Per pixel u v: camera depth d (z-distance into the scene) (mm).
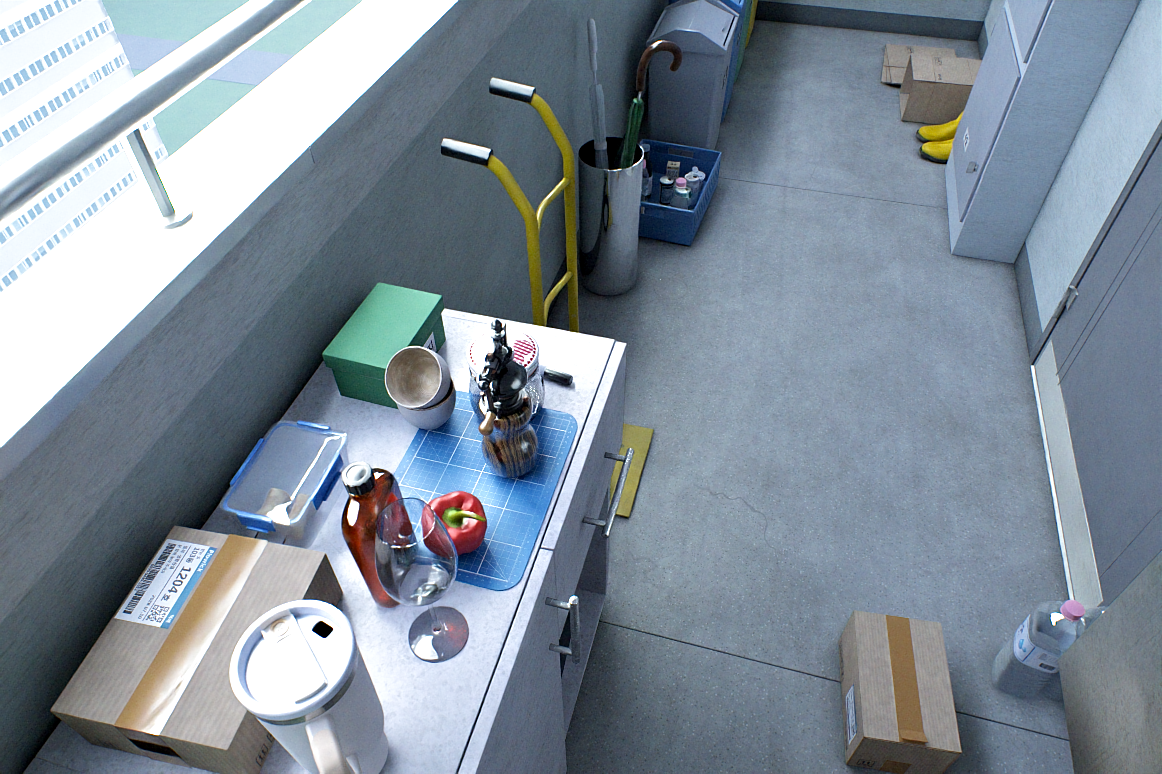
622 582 1914
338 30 1371
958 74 3399
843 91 3705
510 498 1048
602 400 1176
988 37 3854
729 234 2914
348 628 668
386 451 1108
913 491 2097
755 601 1876
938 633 1658
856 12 4145
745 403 2322
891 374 2402
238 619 834
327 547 999
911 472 2141
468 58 1586
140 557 939
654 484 2118
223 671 794
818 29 4206
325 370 1221
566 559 1098
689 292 2681
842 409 2303
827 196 3086
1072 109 2380
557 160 2350
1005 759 1625
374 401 1167
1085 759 1292
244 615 837
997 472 2139
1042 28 2255
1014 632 1818
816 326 2557
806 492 2097
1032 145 2484
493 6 1660
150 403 907
